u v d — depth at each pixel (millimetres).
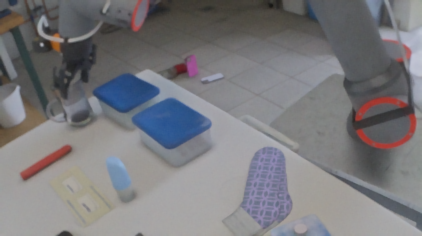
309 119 1072
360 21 669
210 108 1055
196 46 3236
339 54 729
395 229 754
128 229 810
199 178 885
